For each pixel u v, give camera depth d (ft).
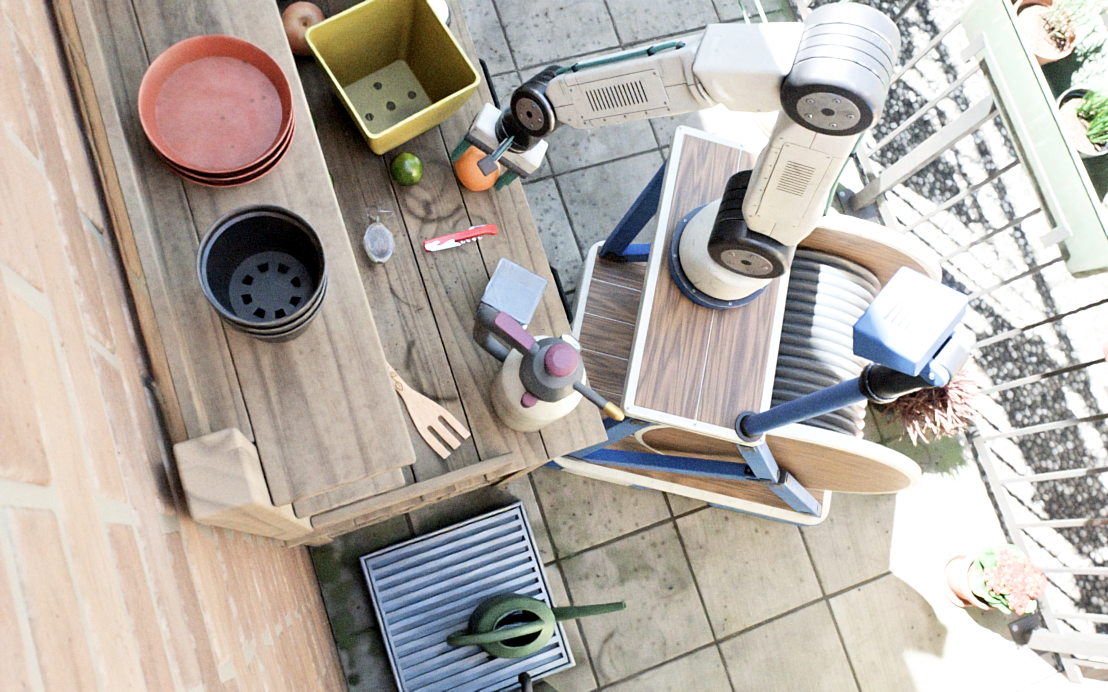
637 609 7.660
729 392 5.298
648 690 7.535
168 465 2.417
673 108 3.869
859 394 4.014
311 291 2.543
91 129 2.809
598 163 8.475
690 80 3.699
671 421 5.205
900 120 9.156
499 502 7.645
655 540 7.810
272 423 2.587
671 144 5.634
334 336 2.669
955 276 8.886
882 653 7.948
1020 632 8.188
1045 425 7.282
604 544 7.736
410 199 5.051
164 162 2.620
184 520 2.405
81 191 2.305
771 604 7.872
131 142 2.672
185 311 2.612
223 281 2.452
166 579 2.003
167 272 2.626
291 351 2.638
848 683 7.840
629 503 7.844
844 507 8.172
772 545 7.985
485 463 4.568
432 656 7.285
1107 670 7.861
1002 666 8.116
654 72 3.818
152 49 2.757
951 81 9.363
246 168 2.667
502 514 7.515
